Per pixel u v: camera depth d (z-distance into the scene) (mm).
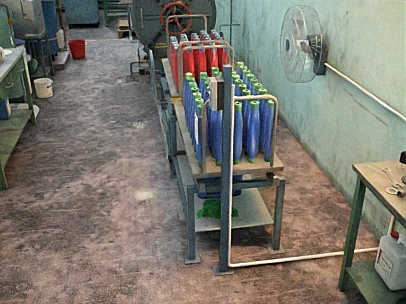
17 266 2774
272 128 2500
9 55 4163
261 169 2551
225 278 2670
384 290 2326
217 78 2170
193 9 5709
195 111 2513
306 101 4080
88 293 2567
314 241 2976
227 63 3579
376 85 2858
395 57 2624
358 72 3078
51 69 6262
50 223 3173
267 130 2513
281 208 2741
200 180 2631
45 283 2641
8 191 3559
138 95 5547
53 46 6540
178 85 3607
